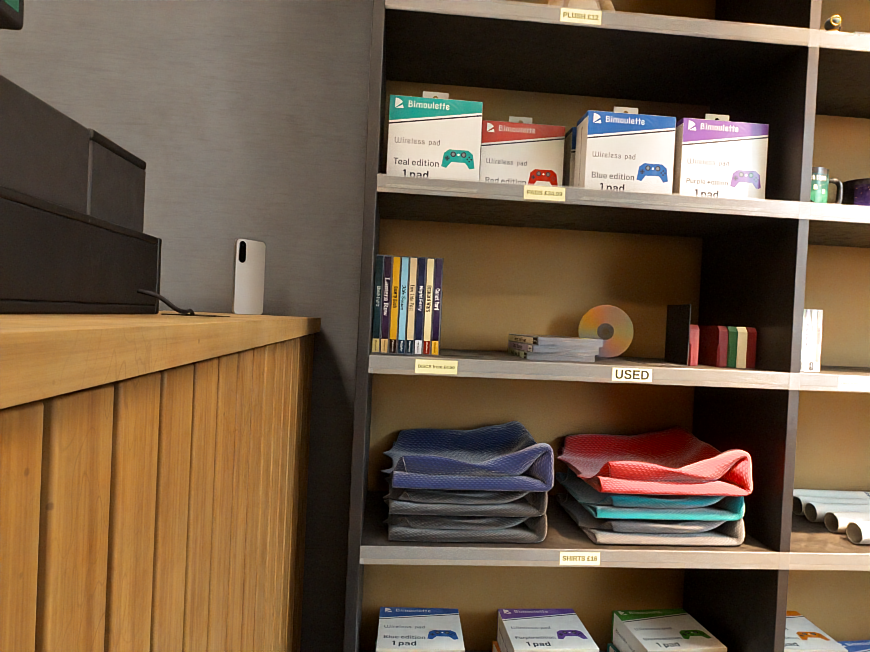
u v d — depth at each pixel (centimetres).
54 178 58.5
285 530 106.7
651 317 143.0
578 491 126.6
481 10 104.6
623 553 108.7
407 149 110.3
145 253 76.1
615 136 113.5
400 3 103.4
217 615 63.5
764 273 119.3
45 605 30.7
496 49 118.4
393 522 114.7
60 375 28.6
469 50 119.4
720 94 135.6
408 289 115.3
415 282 112.6
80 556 33.7
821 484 147.4
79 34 132.2
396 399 138.4
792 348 110.4
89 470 34.3
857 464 148.1
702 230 132.7
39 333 26.7
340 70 137.0
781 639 111.4
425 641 118.7
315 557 138.8
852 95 132.7
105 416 36.0
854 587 148.7
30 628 29.2
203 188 135.0
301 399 119.2
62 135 59.5
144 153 133.8
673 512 113.0
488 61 124.1
